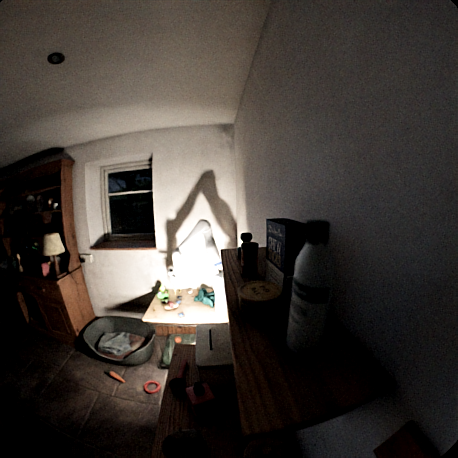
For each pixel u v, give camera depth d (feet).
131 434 2.279
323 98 0.923
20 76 1.170
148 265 6.165
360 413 0.484
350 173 0.818
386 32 0.299
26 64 1.035
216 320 4.527
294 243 1.168
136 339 5.781
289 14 0.940
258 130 2.631
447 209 0.309
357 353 0.616
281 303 1.168
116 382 3.884
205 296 5.478
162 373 4.625
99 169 6.535
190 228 6.082
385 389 0.380
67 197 5.273
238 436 1.204
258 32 1.748
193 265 6.252
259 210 2.921
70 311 4.785
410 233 0.474
